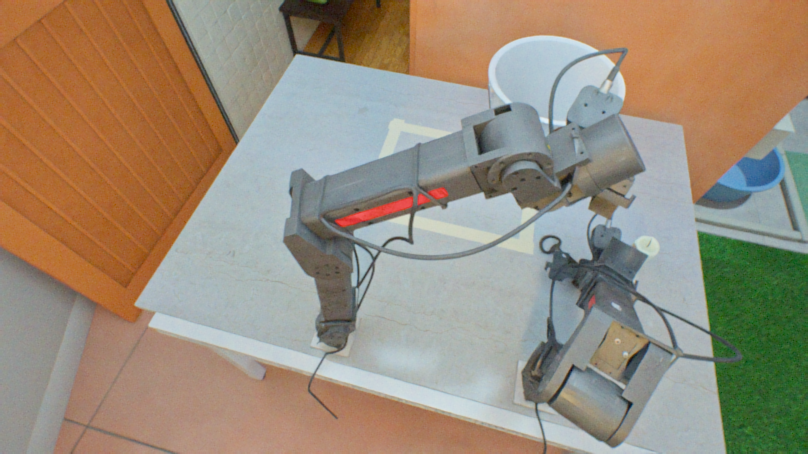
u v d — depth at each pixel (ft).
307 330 2.738
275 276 2.942
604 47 3.771
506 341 2.717
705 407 2.518
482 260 3.032
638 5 3.411
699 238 6.101
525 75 3.294
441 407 2.507
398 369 2.613
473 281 2.942
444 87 4.035
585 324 1.426
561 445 2.471
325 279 1.692
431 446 4.598
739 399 4.935
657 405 2.520
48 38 3.502
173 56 4.820
